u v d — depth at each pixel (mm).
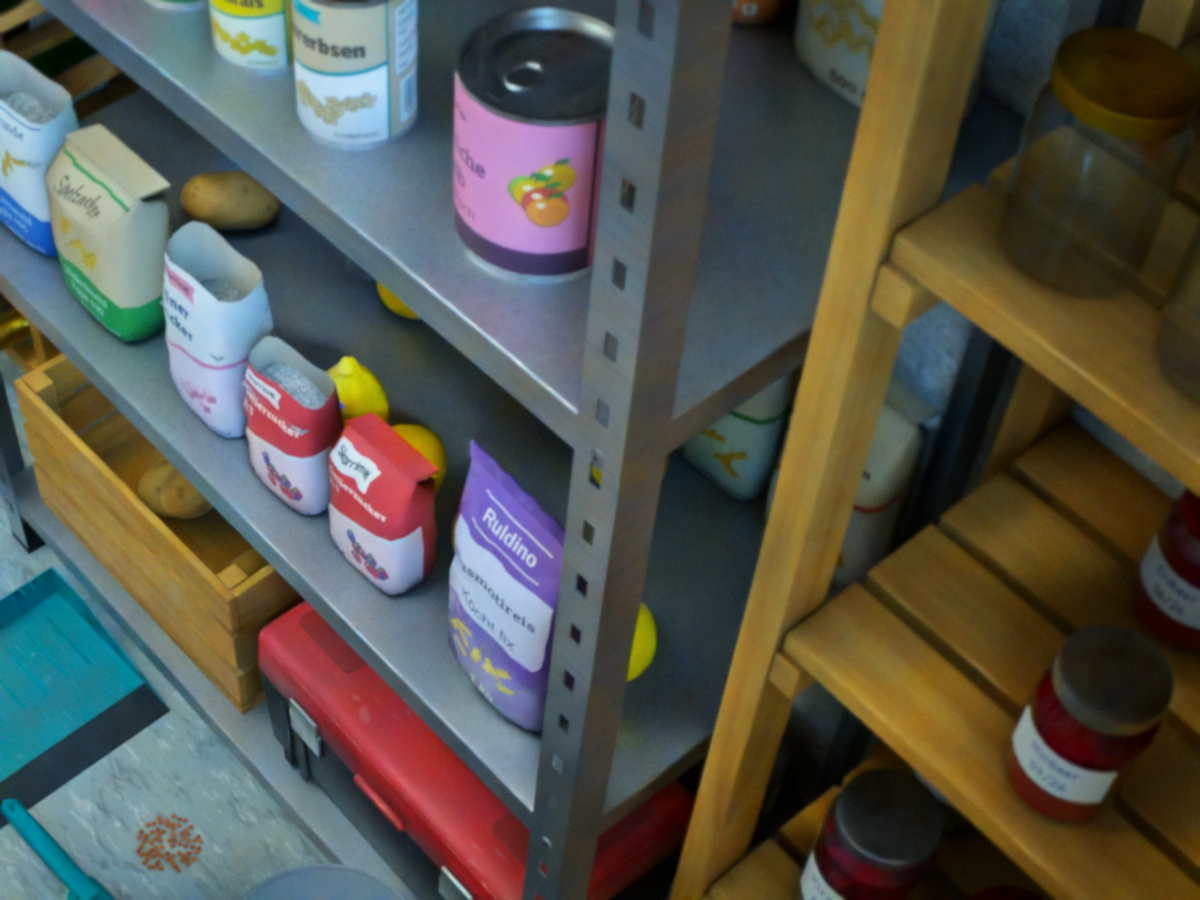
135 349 1622
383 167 1106
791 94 1121
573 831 1302
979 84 1068
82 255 1580
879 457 1291
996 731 1070
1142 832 1037
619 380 927
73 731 2025
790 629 1127
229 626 1781
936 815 1242
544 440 1528
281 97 1151
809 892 1317
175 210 1721
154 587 1919
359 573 1465
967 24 764
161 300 1596
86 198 1534
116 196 1516
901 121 795
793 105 1115
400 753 1656
